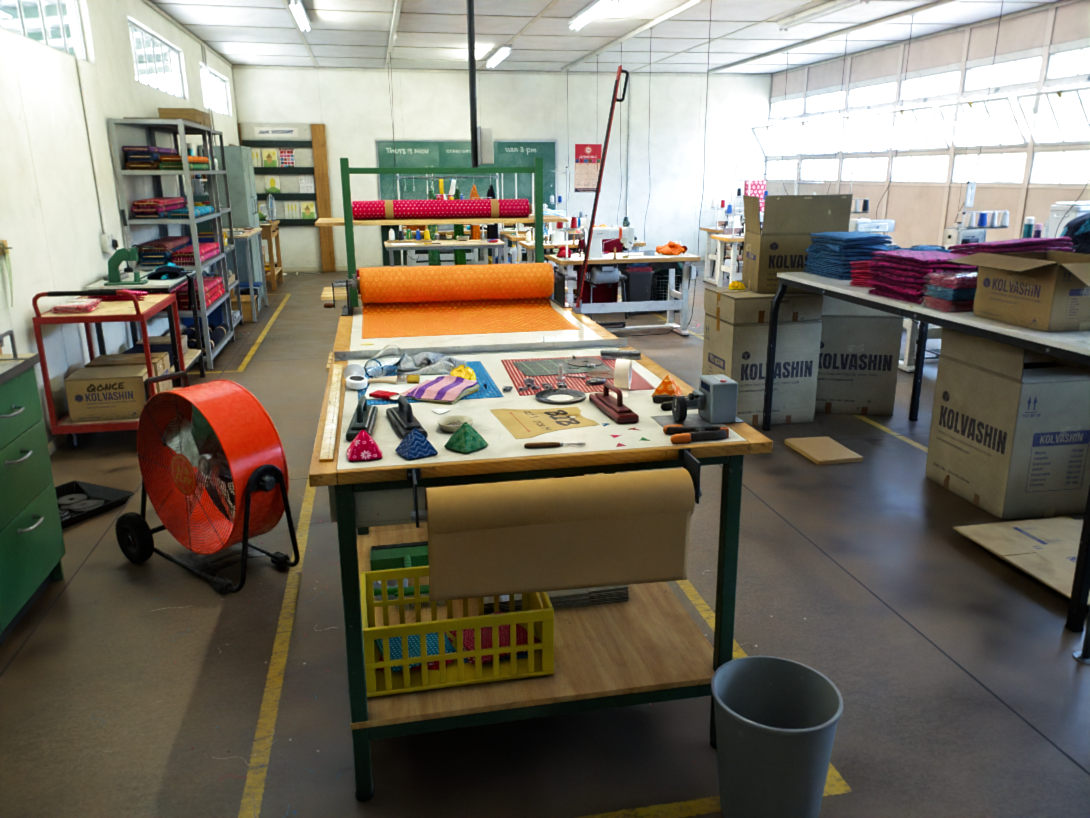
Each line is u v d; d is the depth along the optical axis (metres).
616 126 13.642
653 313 9.334
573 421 2.237
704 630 2.933
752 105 13.987
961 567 3.391
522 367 2.840
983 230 6.514
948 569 3.374
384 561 2.867
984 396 3.899
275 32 9.487
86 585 3.297
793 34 9.880
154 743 2.390
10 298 4.433
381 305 3.971
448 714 2.143
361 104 12.820
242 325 8.761
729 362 5.122
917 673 2.688
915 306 3.710
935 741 2.376
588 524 1.882
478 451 2.006
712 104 13.854
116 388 4.839
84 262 5.573
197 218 6.662
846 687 2.615
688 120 13.844
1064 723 2.458
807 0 7.832
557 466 1.974
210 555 3.442
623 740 2.376
